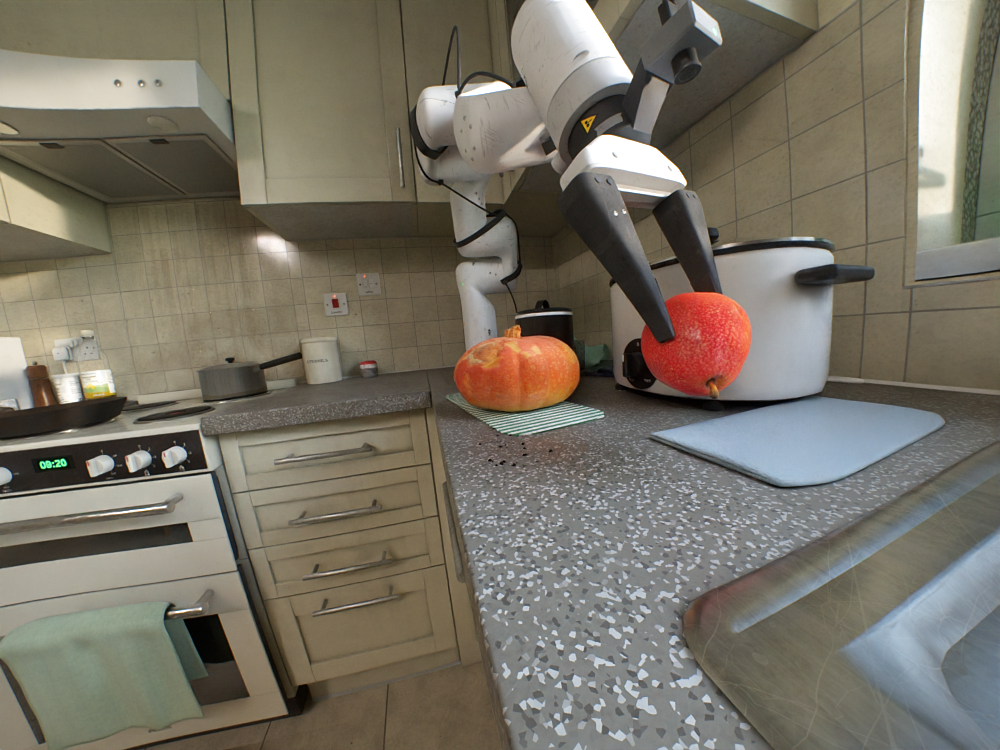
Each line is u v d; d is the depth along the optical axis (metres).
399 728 0.715
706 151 0.583
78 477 0.509
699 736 0.064
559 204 0.200
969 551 0.097
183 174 0.824
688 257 0.239
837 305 0.415
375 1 0.784
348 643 0.733
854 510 0.137
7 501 0.476
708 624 0.089
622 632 0.095
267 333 1.086
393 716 0.745
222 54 0.702
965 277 0.292
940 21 0.297
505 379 0.349
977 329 0.283
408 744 0.679
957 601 0.083
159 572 0.562
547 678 0.083
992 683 0.065
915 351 0.336
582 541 0.143
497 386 0.353
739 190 0.533
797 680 0.070
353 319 1.159
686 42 0.160
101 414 0.621
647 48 0.172
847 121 0.364
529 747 0.066
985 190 0.355
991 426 0.202
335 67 0.785
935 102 0.311
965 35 0.314
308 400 0.666
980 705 0.062
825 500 0.149
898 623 0.078
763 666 0.074
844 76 0.355
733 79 0.471
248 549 0.653
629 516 0.159
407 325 1.213
